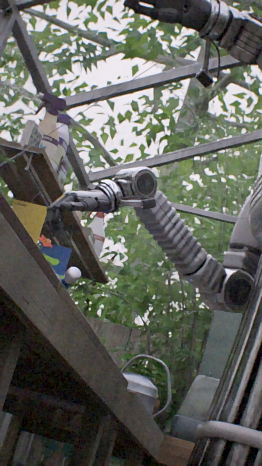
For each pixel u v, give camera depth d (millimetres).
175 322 4100
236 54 1608
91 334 1748
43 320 1404
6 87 9406
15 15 2780
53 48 11056
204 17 1576
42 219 2744
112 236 4513
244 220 2176
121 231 4475
